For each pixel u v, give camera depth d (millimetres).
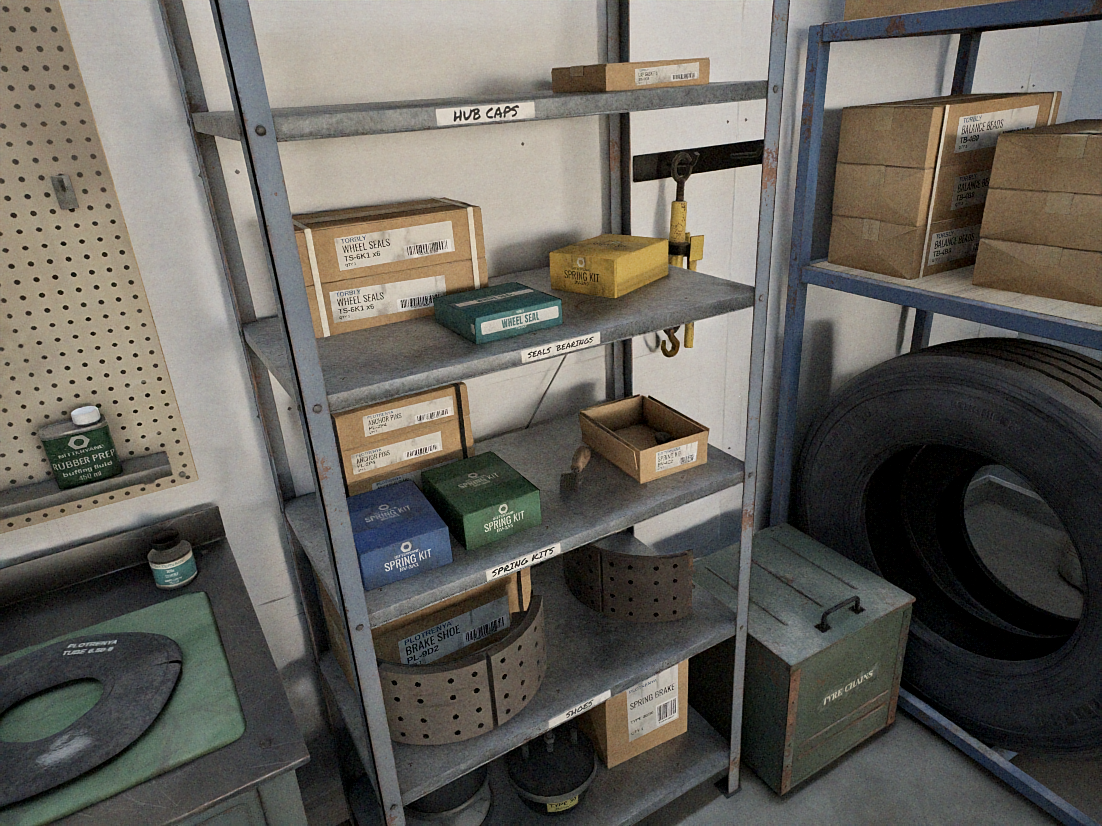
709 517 2340
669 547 2289
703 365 2113
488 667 1459
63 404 1314
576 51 1614
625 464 1585
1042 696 1830
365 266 1306
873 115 1855
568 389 1896
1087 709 1739
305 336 1010
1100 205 1553
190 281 1375
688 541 2326
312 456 1071
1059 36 2442
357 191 1474
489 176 1603
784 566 2072
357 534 1292
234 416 1493
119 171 1269
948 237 1887
